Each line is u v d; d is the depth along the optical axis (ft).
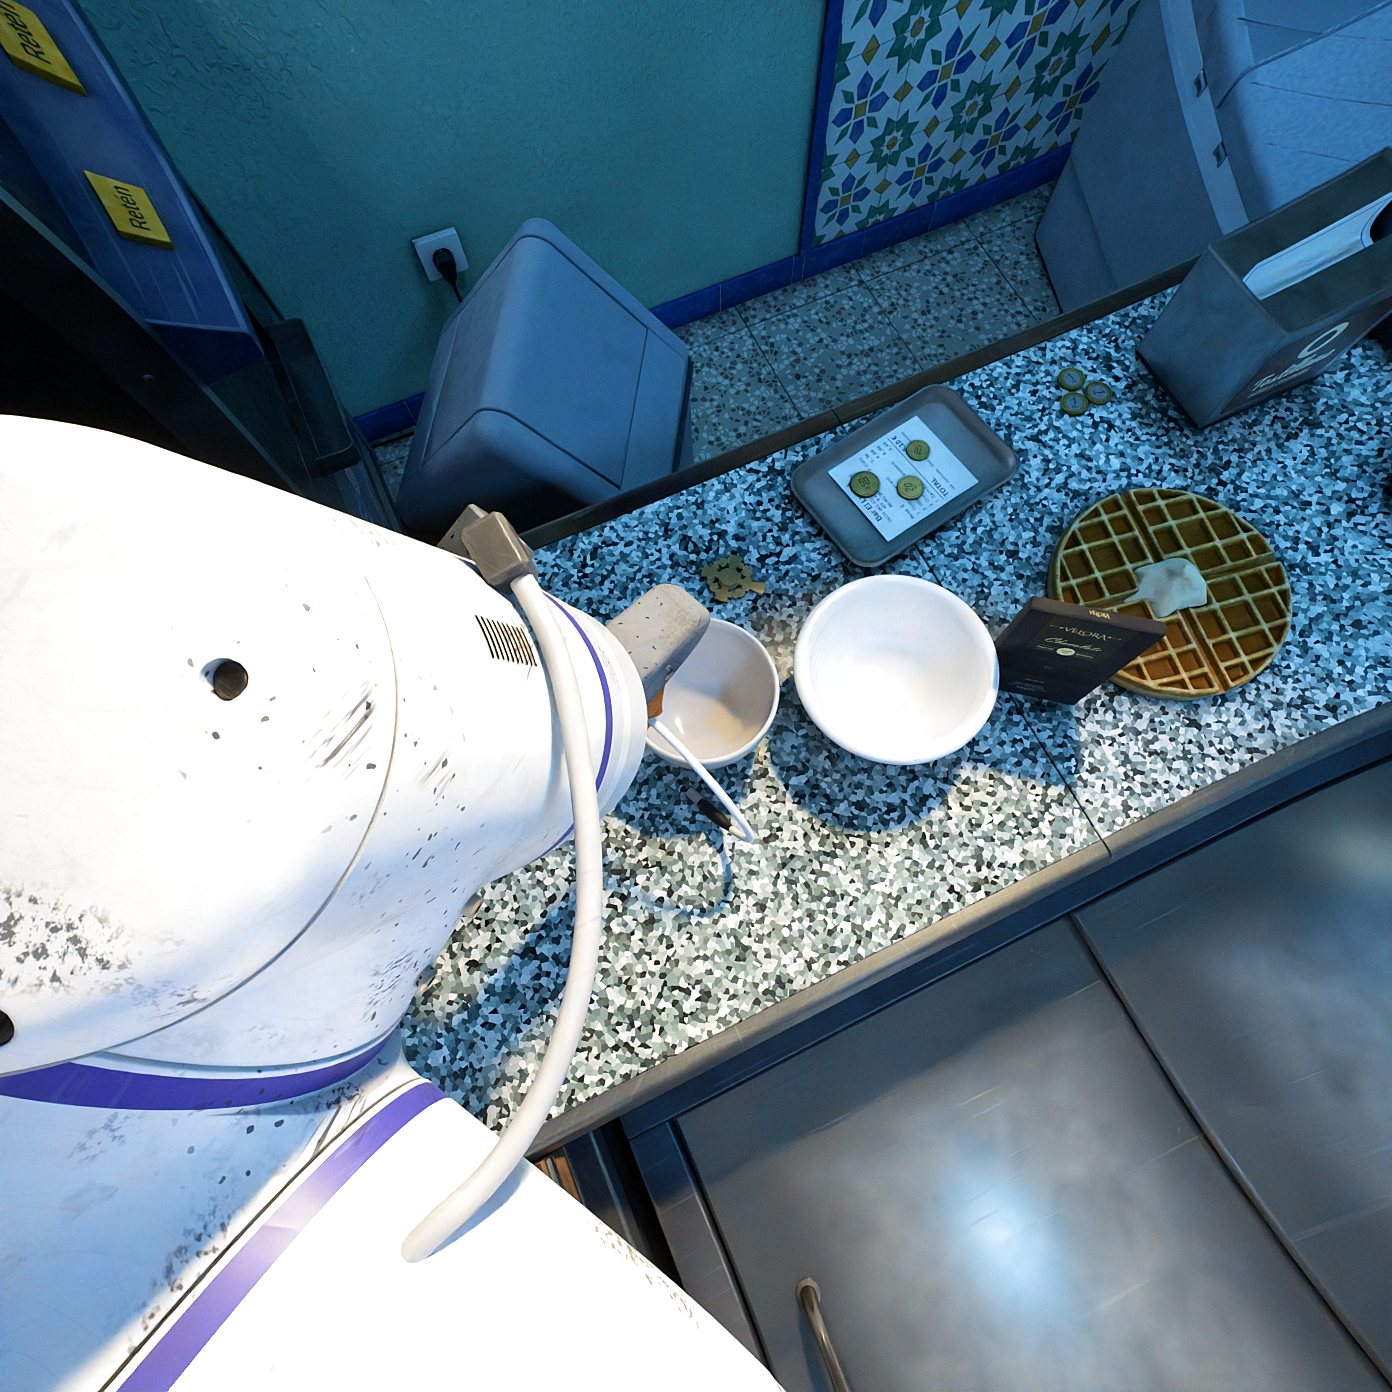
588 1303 0.595
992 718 1.998
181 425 2.794
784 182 5.944
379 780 0.443
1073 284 6.495
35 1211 0.539
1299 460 2.231
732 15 4.851
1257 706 2.008
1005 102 6.280
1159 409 2.287
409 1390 0.529
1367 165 2.080
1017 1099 2.437
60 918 0.391
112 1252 0.544
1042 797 1.935
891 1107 2.429
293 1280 0.544
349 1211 0.574
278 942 0.422
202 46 4.114
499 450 3.114
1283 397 2.295
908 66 5.642
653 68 4.869
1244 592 2.044
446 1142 0.650
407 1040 1.764
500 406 3.107
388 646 0.461
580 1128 1.715
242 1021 0.545
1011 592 2.107
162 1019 0.412
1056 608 1.612
